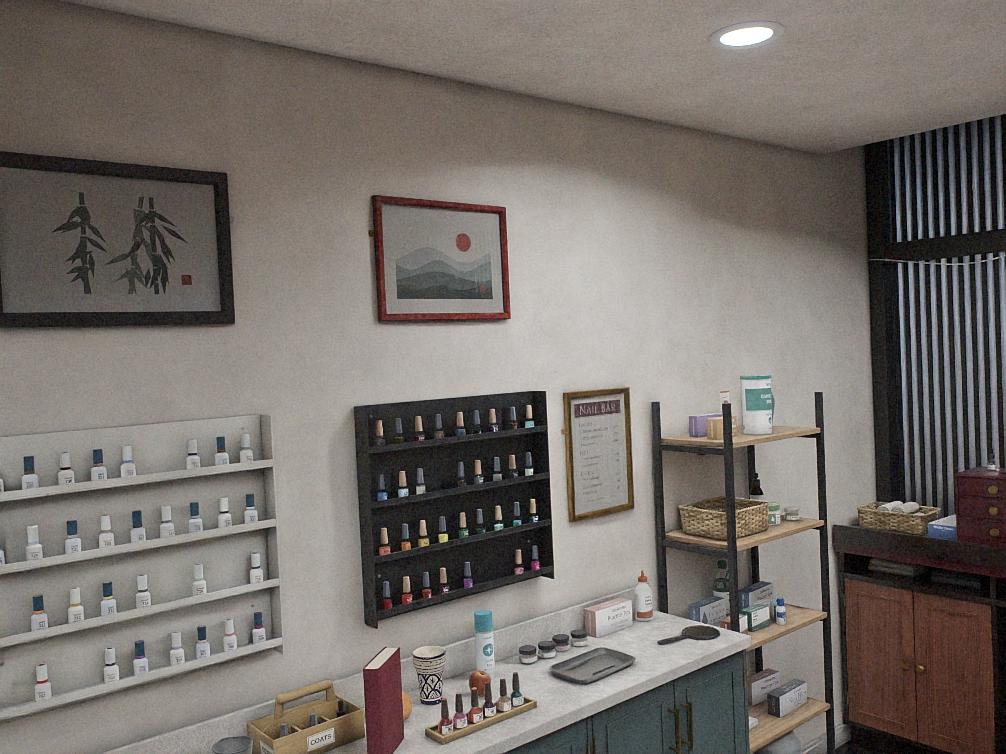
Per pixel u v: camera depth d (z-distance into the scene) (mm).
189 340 2023
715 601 3064
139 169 1935
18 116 1800
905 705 3637
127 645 1924
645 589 2878
